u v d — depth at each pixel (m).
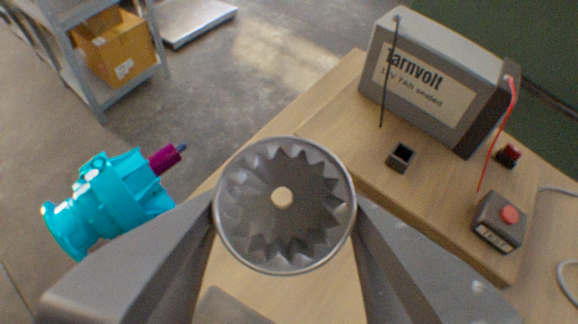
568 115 0.454
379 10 2.322
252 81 1.670
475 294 0.057
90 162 0.846
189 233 0.082
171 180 1.280
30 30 1.827
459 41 0.257
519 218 0.225
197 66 1.730
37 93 1.574
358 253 0.103
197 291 0.093
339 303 0.225
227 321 0.188
